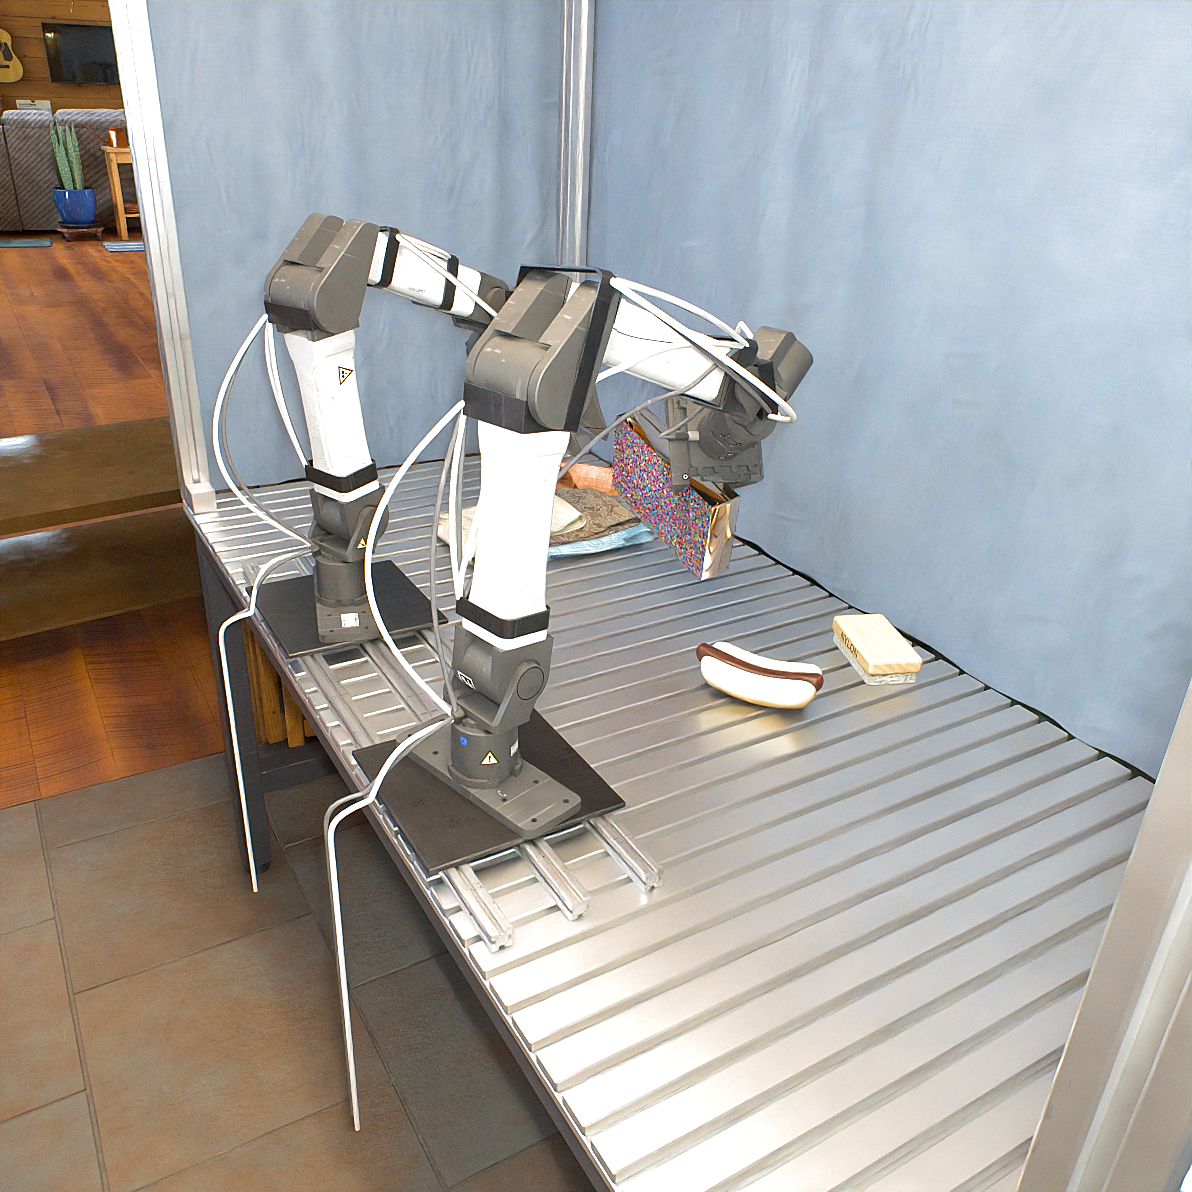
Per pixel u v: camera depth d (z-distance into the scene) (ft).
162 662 8.682
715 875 3.037
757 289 4.795
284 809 7.037
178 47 4.683
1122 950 0.993
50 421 14.210
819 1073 2.490
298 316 3.635
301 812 7.016
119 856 6.562
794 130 4.418
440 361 5.927
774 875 3.047
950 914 2.932
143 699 8.171
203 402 5.364
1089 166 3.309
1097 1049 1.042
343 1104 5.060
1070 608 3.713
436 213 5.574
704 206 5.006
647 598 4.634
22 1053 5.246
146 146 4.636
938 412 4.057
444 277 4.061
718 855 3.116
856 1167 2.234
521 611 3.002
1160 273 3.199
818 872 3.072
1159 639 3.442
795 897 2.968
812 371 4.598
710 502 4.000
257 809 6.271
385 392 5.849
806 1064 2.464
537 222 5.891
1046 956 2.803
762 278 4.755
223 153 4.938
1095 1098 1.058
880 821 3.291
